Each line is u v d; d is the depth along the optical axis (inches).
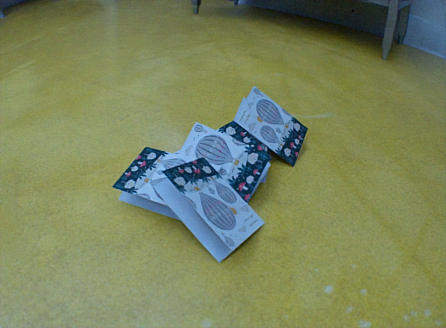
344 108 36.17
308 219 22.71
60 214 22.37
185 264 19.59
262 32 59.71
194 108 34.92
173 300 17.62
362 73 45.50
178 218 22.48
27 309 16.25
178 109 34.69
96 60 46.82
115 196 24.07
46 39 58.04
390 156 29.02
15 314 15.84
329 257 20.10
